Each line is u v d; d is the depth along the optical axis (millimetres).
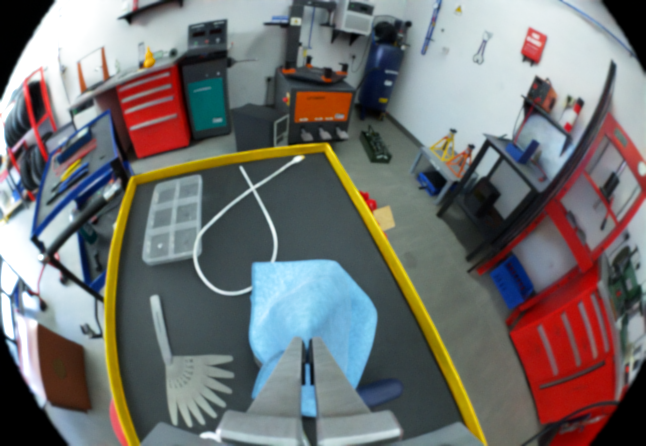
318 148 478
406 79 2250
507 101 1215
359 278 302
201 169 393
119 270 227
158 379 155
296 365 79
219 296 250
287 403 51
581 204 783
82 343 512
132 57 1150
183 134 1628
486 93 1380
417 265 1347
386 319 267
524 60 885
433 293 1226
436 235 1544
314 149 476
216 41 1397
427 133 2213
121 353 154
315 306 144
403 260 1358
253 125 1508
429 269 1339
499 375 848
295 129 1833
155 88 1175
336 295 182
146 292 223
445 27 1442
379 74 2083
